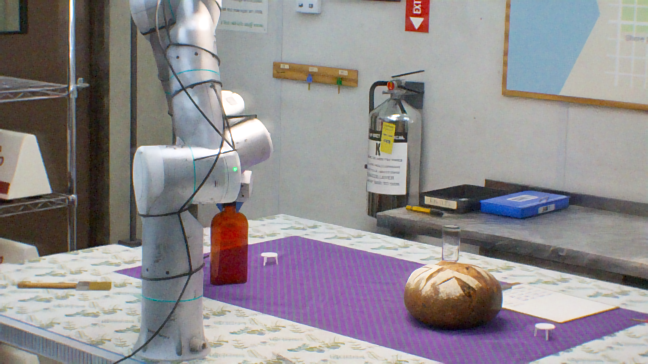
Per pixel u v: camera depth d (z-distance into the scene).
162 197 2.822
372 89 4.879
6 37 6.312
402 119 4.751
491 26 4.666
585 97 4.454
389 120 4.752
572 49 4.465
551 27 4.505
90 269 3.617
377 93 5.007
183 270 2.854
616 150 4.418
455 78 4.783
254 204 5.459
